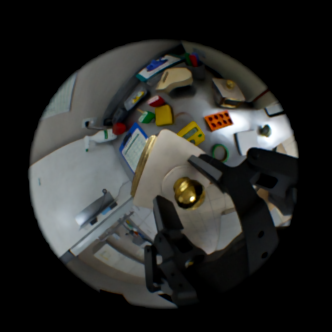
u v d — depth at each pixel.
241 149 0.162
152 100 0.182
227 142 0.197
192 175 0.077
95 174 0.376
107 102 0.242
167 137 0.061
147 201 0.081
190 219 1.679
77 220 0.164
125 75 0.104
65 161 0.180
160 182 0.076
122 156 0.469
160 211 0.060
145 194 0.077
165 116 0.234
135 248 1.268
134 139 0.368
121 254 0.748
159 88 0.146
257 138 0.098
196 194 0.053
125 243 1.183
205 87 0.123
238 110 0.109
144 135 0.334
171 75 0.096
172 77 0.101
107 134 0.353
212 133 0.214
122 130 0.339
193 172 0.076
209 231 1.573
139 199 0.078
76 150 0.263
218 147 0.223
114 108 0.333
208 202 1.294
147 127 0.314
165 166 0.071
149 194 0.078
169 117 0.233
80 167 0.288
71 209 0.159
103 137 0.335
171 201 0.086
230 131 0.173
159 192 0.080
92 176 0.355
